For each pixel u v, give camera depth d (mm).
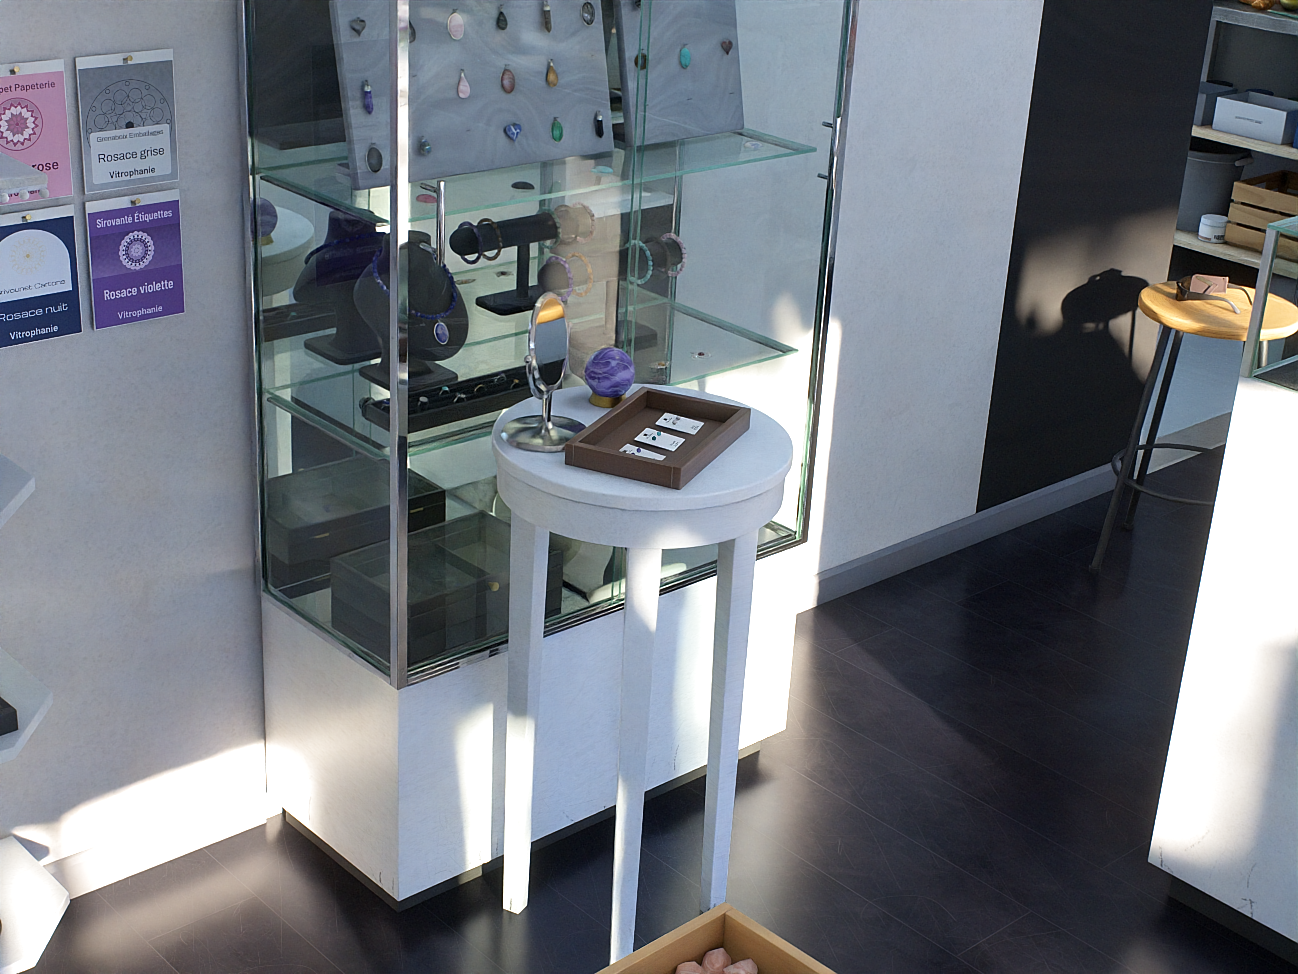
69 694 2766
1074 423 4365
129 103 2507
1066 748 3439
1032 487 4335
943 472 4076
